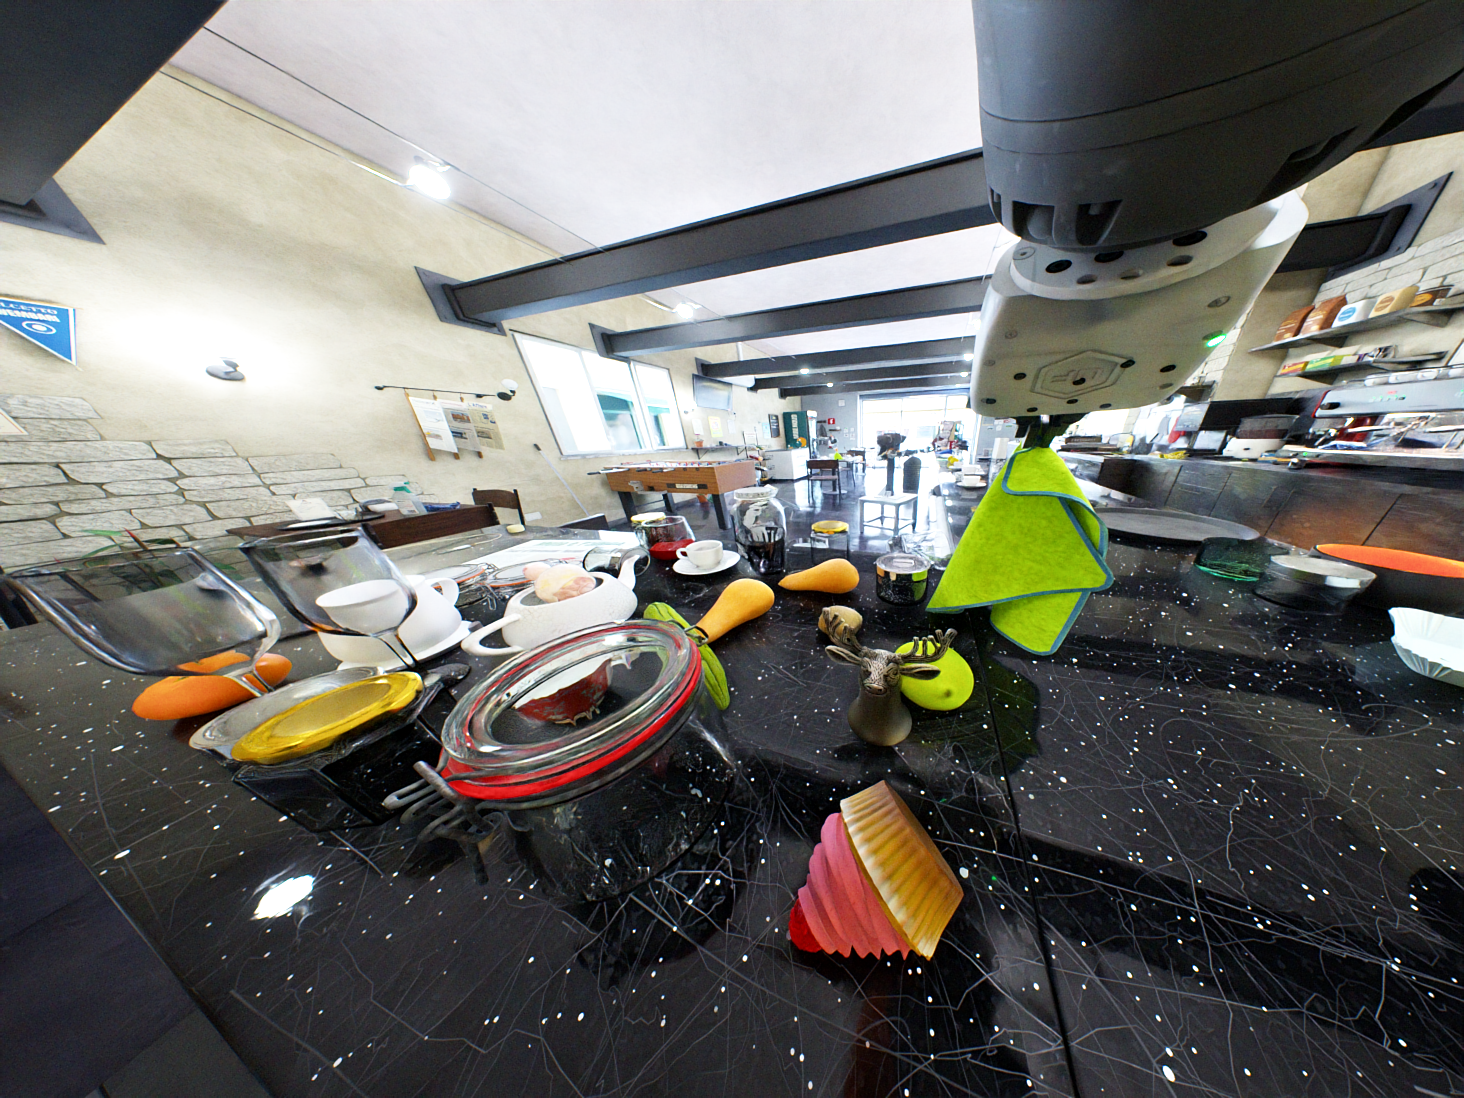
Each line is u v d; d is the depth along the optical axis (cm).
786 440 772.7
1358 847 17.5
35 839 80.6
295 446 177.1
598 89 156.9
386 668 33.0
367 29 131.9
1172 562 54.6
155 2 66.2
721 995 13.4
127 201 136.3
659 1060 12.1
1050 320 13.4
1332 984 13.3
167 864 18.2
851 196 143.2
